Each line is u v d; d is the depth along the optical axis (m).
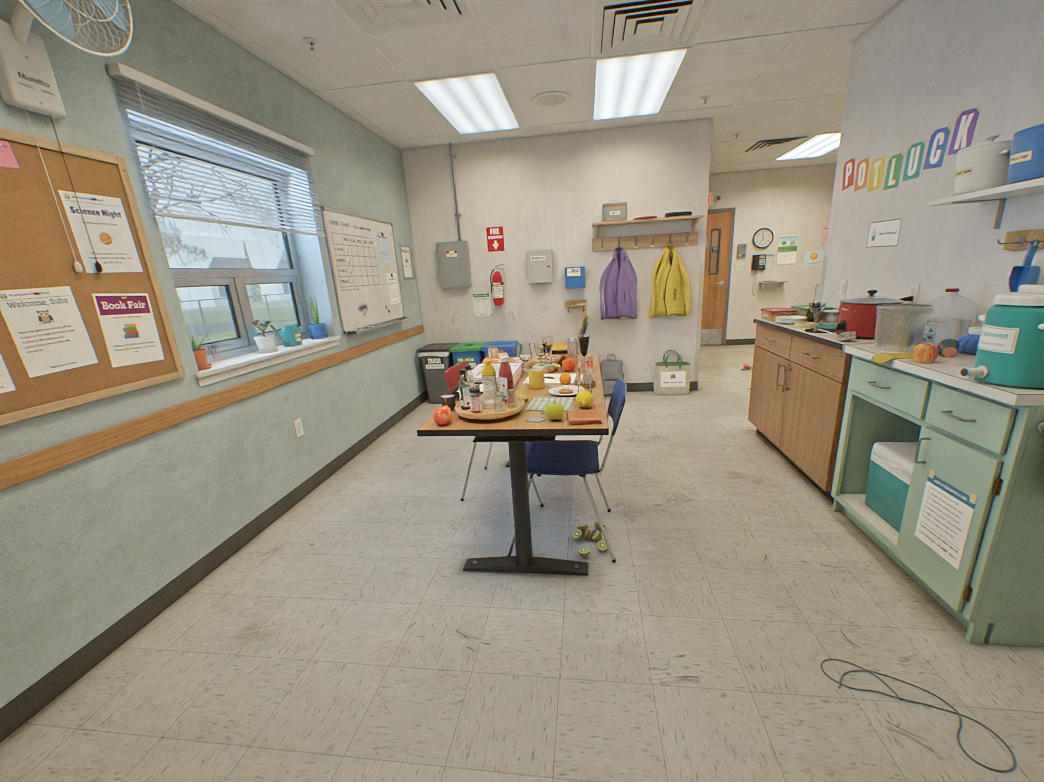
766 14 2.372
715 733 1.271
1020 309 1.282
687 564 1.994
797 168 6.357
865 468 2.250
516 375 2.369
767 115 4.032
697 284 4.429
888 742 1.222
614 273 4.388
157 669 1.598
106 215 1.681
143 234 1.813
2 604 1.377
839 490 2.278
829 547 2.054
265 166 2.727
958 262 1.989
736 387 4.754
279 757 1.275
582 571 1.966
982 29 1.851
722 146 5.019
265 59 2.529
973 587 1.470
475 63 2.729
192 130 2.028
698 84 3.247
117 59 1.744
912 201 2.263
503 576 1.985
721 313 7.050
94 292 1.636
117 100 1.742
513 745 1.270
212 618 1.833
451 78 2.898
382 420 3.935
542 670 1.505
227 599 1.940
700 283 4.421
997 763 1.157
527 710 1.370
